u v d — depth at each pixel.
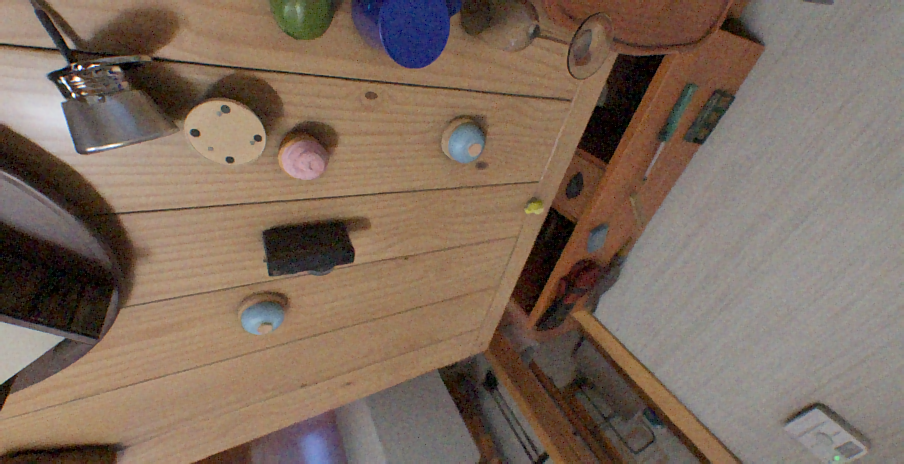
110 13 0.305
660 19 0.594
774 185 1.022
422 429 1.702
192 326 0.547
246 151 0.383
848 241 0.908
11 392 0.431
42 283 0.354
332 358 0.781
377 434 1.569
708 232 1.190
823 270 0.957
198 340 0.569
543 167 0.730
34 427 0.520
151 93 0.351
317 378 0.800
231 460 2.184
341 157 0.494
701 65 0.881
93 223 0.396
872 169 0.856
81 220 0.358
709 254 1.196
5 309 0.310
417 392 1.876
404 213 0.618
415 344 0.924
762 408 1.125
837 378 0.962
